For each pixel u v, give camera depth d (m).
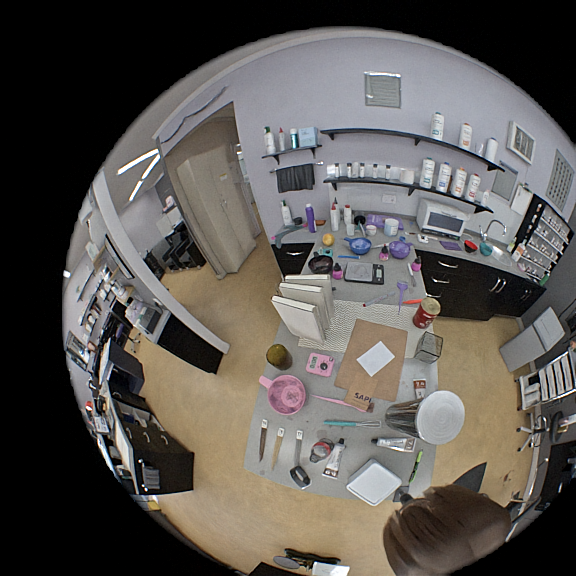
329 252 0.891
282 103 0.443
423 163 0.714
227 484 0.650
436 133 0.500
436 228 1.015
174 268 2.786
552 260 0.730
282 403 0.468
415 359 0.553
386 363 0.546
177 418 0.948
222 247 1.865
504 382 1.135
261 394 0.490
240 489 0.654
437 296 1.296
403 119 0.532
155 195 1.599
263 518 0.476
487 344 1.433
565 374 0.393
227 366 1.412
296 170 0.915
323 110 0.535
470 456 0.785
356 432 0.421
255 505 0.568
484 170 0.633
